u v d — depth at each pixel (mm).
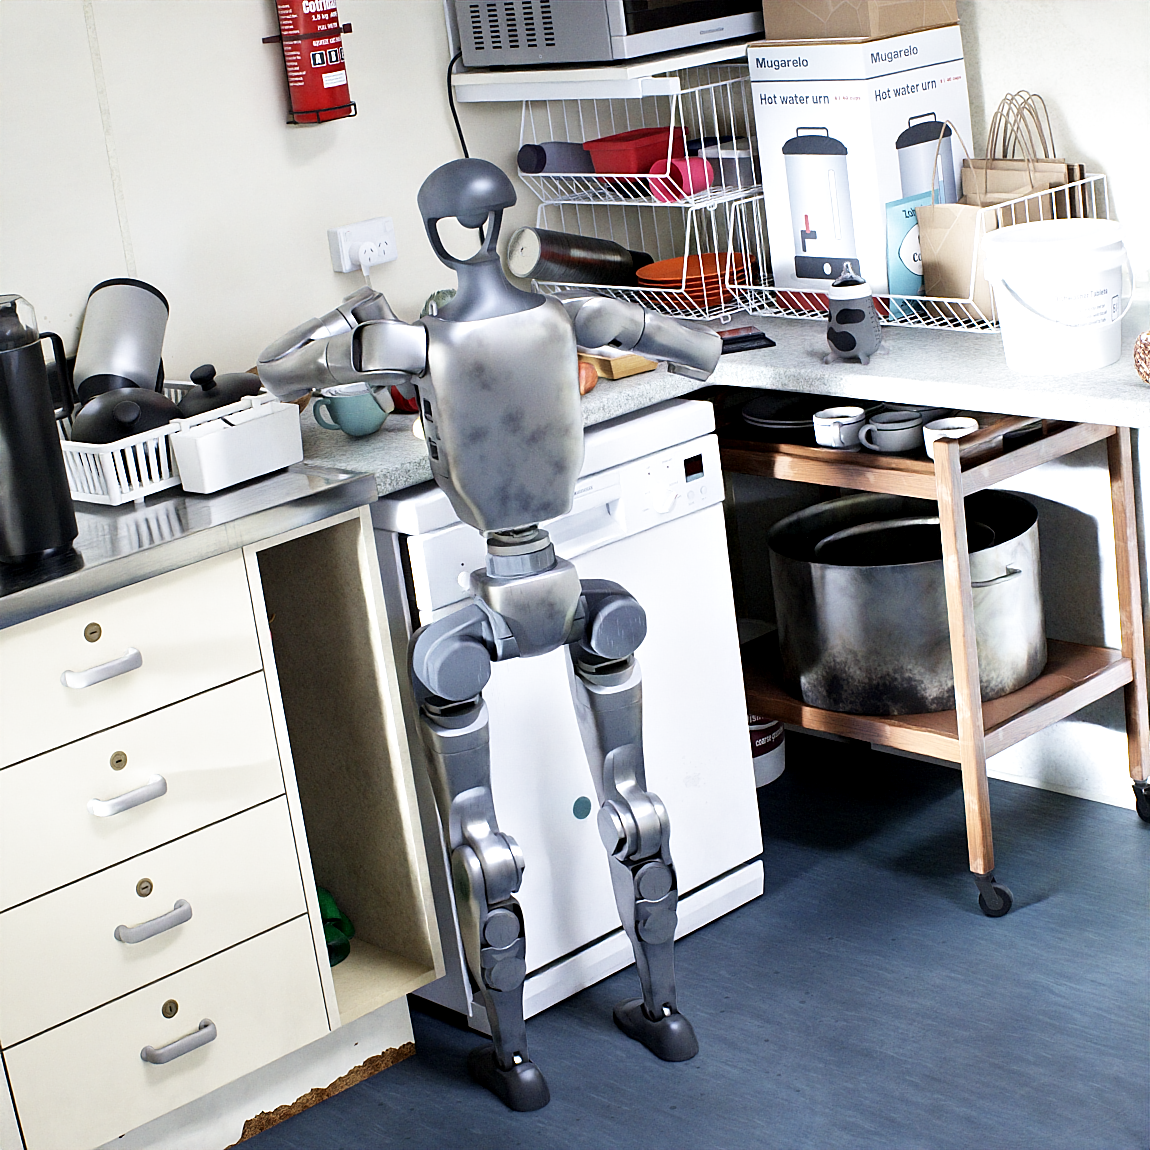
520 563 3249
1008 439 3851
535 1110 3414
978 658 3866
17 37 3536
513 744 3568
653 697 3752
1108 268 3357
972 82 3959
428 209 3136
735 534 4695
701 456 3746
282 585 3564
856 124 3790
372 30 3975
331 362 3166
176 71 3731
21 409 3083
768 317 4052
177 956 3250
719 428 4162
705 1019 3617
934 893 3934
